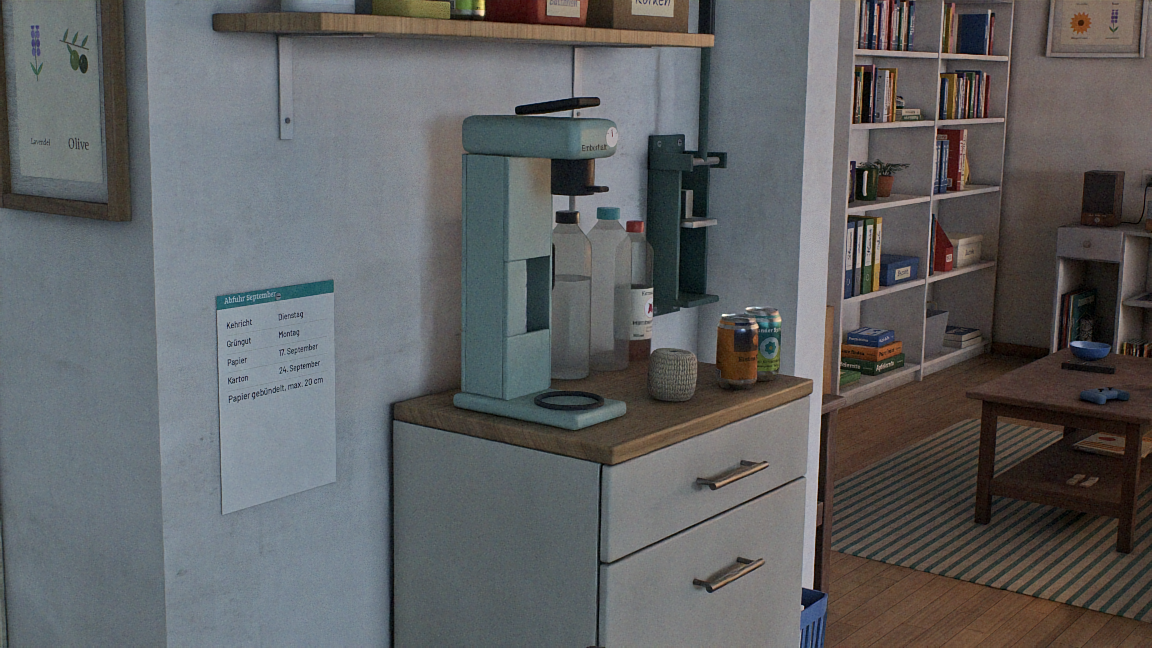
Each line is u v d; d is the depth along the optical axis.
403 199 2.161
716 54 2.784
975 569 4.150
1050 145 7.136
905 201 6.362
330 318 2.065
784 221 2.743
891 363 6.552
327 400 2.078
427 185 2.200
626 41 2.233
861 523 4.557
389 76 2.108
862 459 5.338
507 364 2.094
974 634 3.681
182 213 1.837
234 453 1.949
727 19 2.760
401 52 2.122
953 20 6.646
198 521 1.915
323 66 2.002
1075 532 4.504
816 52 2.695
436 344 2.259
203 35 1.832
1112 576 4.111
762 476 2.296
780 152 2.729
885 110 6.151
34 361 1.994
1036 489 4.452
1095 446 4.891
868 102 6.031
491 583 2.098
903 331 6.741
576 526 1.990
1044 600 3.929
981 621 3.770
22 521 2.063
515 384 2.113
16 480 2.058
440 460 2.127
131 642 1.943
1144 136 6.868
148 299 1.826
